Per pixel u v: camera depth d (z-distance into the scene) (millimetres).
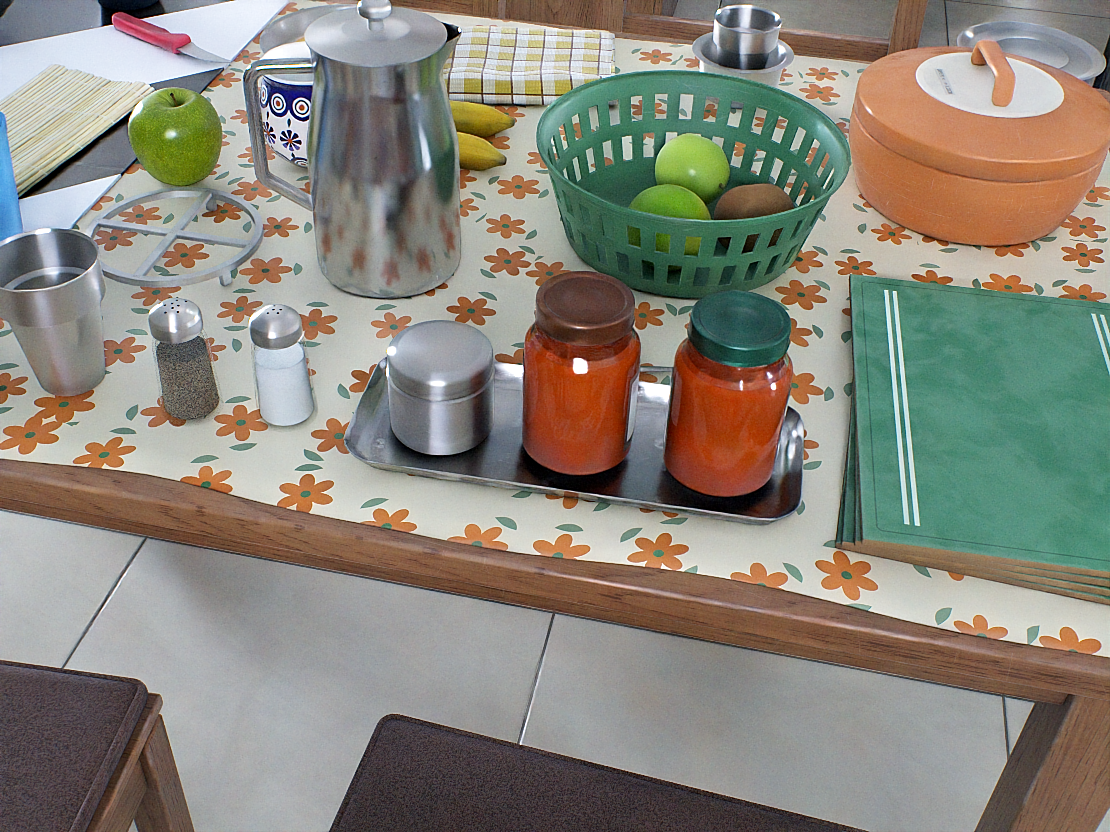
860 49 1660
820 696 1606
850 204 1094
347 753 1517
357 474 809
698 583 748
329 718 1555
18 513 1809
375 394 860
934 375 871
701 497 802
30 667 1059
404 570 778
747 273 1001
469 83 1216
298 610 1687
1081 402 853
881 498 774
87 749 996
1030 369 880
